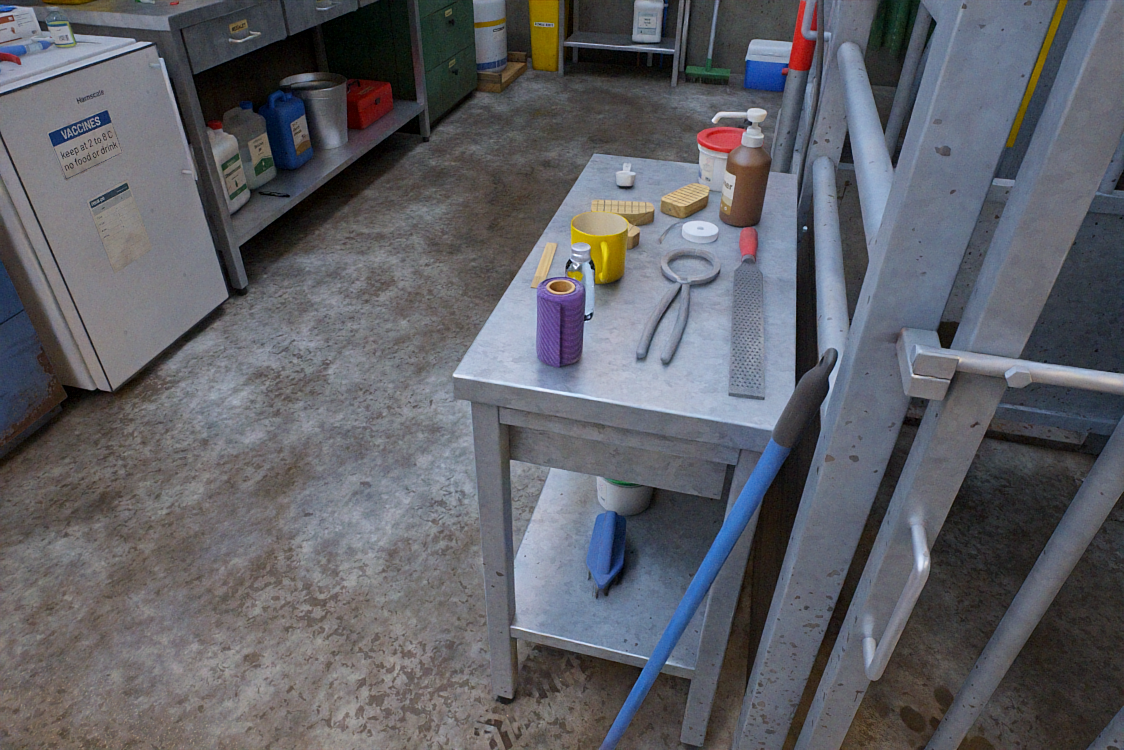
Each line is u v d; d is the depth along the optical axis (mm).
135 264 2084
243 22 2364
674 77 4733
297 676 1442
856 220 1702
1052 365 571
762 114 1195
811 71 2237
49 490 1831
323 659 1472
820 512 792
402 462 1929
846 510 782
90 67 1845
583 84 4783
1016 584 1643
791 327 1032
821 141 1503
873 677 769
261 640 1504
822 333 1001
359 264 2791
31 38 1979
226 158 2573
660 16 4665
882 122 4244
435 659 1475
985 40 511
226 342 2361
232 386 2178
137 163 2034
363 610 1565
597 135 3996
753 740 1070
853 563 1684
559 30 4744
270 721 1369
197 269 2330
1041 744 1355
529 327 1022
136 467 1900
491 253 2877
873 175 854
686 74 4799
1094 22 456
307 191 2867
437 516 1780
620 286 1117
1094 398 1806
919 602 1601
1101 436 1952
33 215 1764
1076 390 1805
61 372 2081
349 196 3297
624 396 901
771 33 4839
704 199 1338
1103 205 1542
